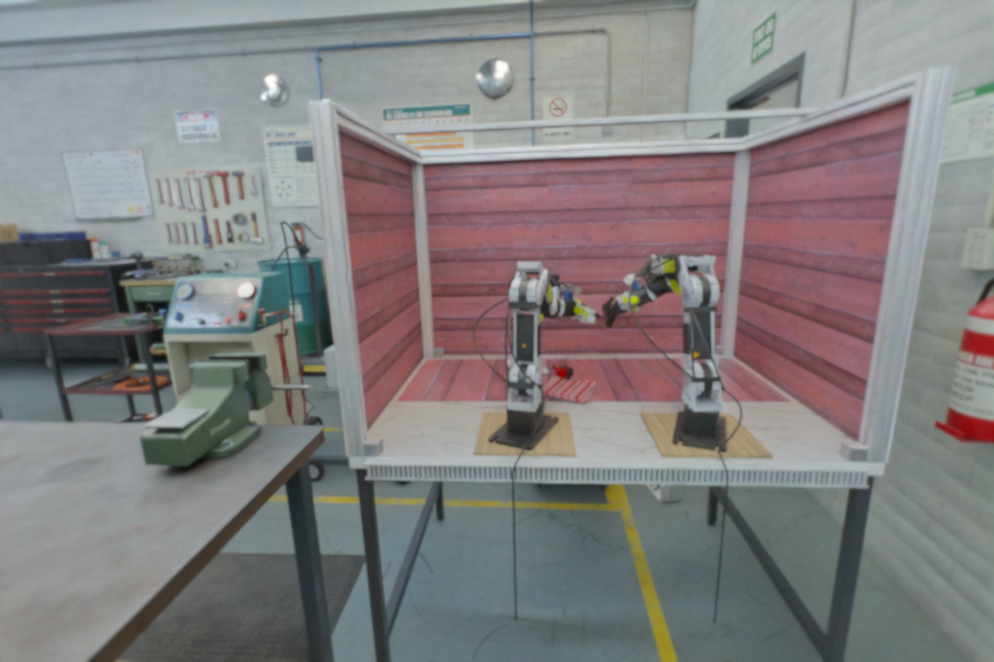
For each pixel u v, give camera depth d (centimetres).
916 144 98.0
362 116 462.7
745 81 310.7
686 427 127.1
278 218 493.5
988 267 141.3
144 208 503.2
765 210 170.0
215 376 110.2
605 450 123.3
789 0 255.5
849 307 125.4
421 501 243.6
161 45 465.3
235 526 84.0
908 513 175.2
